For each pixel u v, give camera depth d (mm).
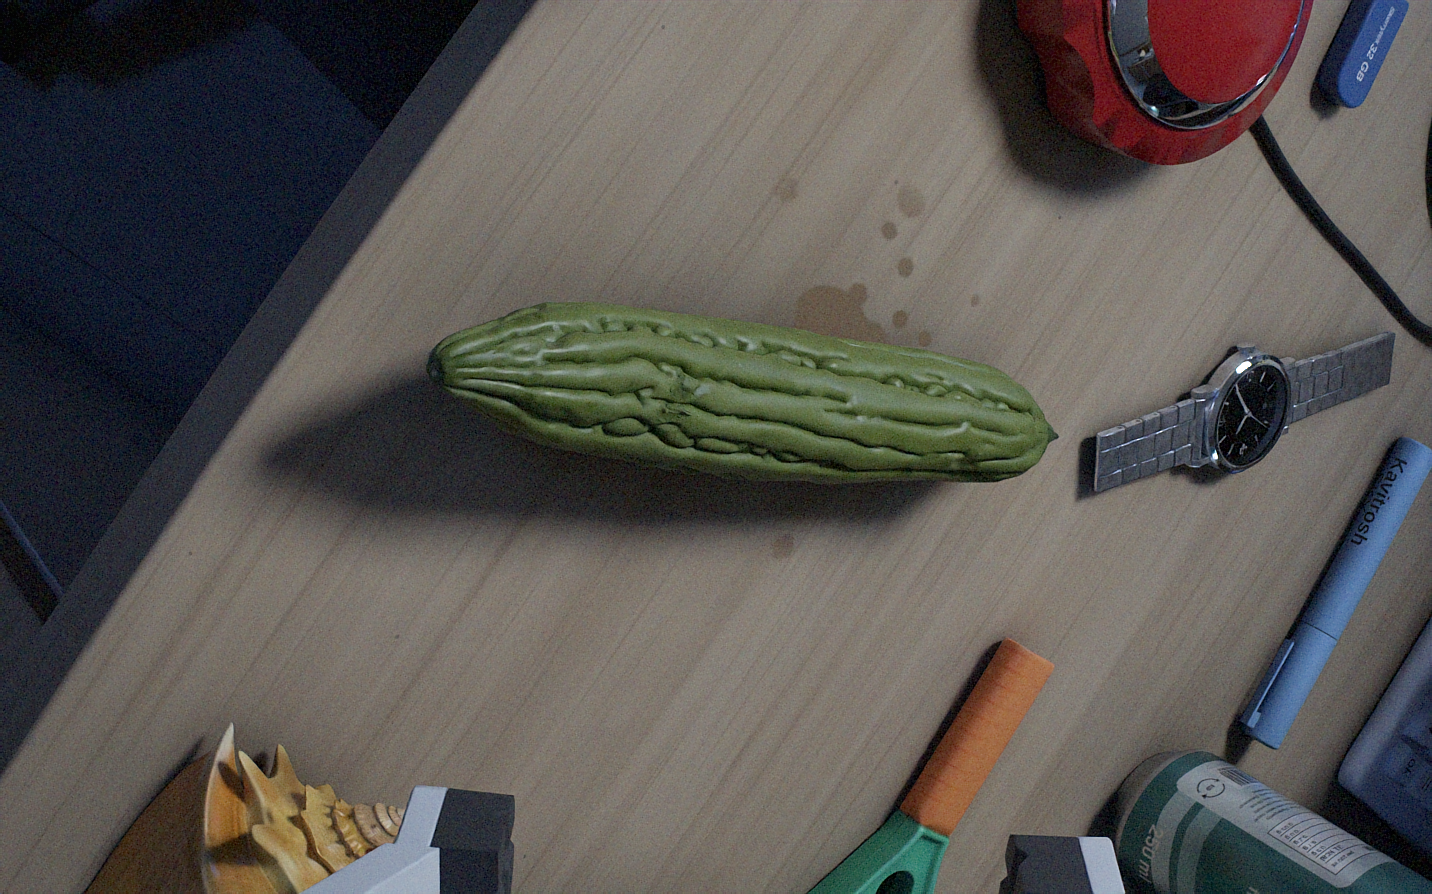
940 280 481
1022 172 485
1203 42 459
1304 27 500
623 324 391
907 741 534
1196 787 583
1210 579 595
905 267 471
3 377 790
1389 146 575
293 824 389
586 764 466
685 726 482
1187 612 593
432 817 255
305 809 392
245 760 386
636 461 409
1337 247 576
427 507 413
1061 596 553
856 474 444
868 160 453
